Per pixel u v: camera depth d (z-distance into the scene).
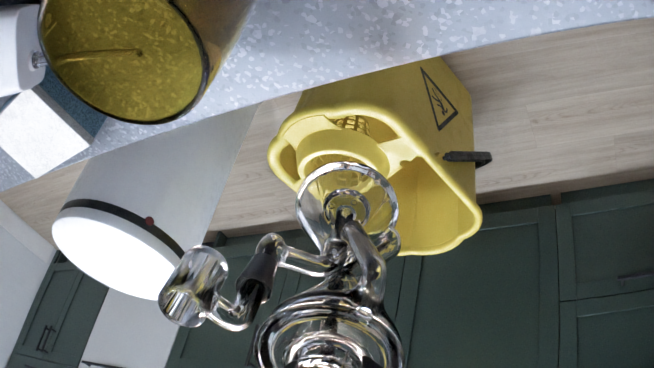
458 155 1.068
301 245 1.940
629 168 1.448
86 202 1.005
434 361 1.404
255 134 1.715
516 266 1.466
